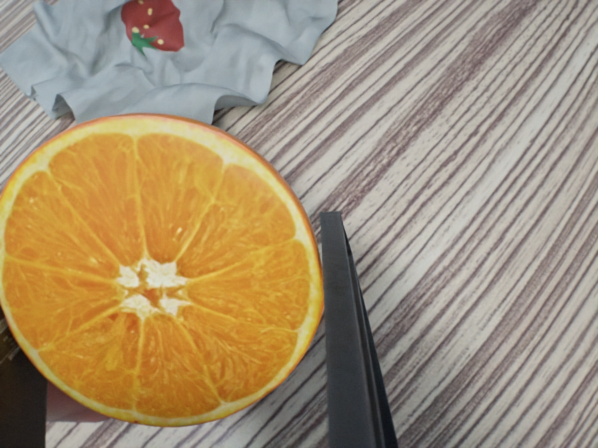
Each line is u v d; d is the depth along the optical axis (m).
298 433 0.213
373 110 0.277
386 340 0.226
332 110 0.281
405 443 0.205
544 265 0.228
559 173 0.247
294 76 0.295
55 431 0.225
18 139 0.309
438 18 0.302
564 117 0.260
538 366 0.209
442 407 0.209
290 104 0.286
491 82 0.276
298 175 0.267
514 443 0.196
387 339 0.226
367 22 0.306
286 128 0.280
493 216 0.243
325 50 0.300
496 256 0.234
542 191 0.244
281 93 0.291
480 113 0.268
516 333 0.217
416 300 0.231
